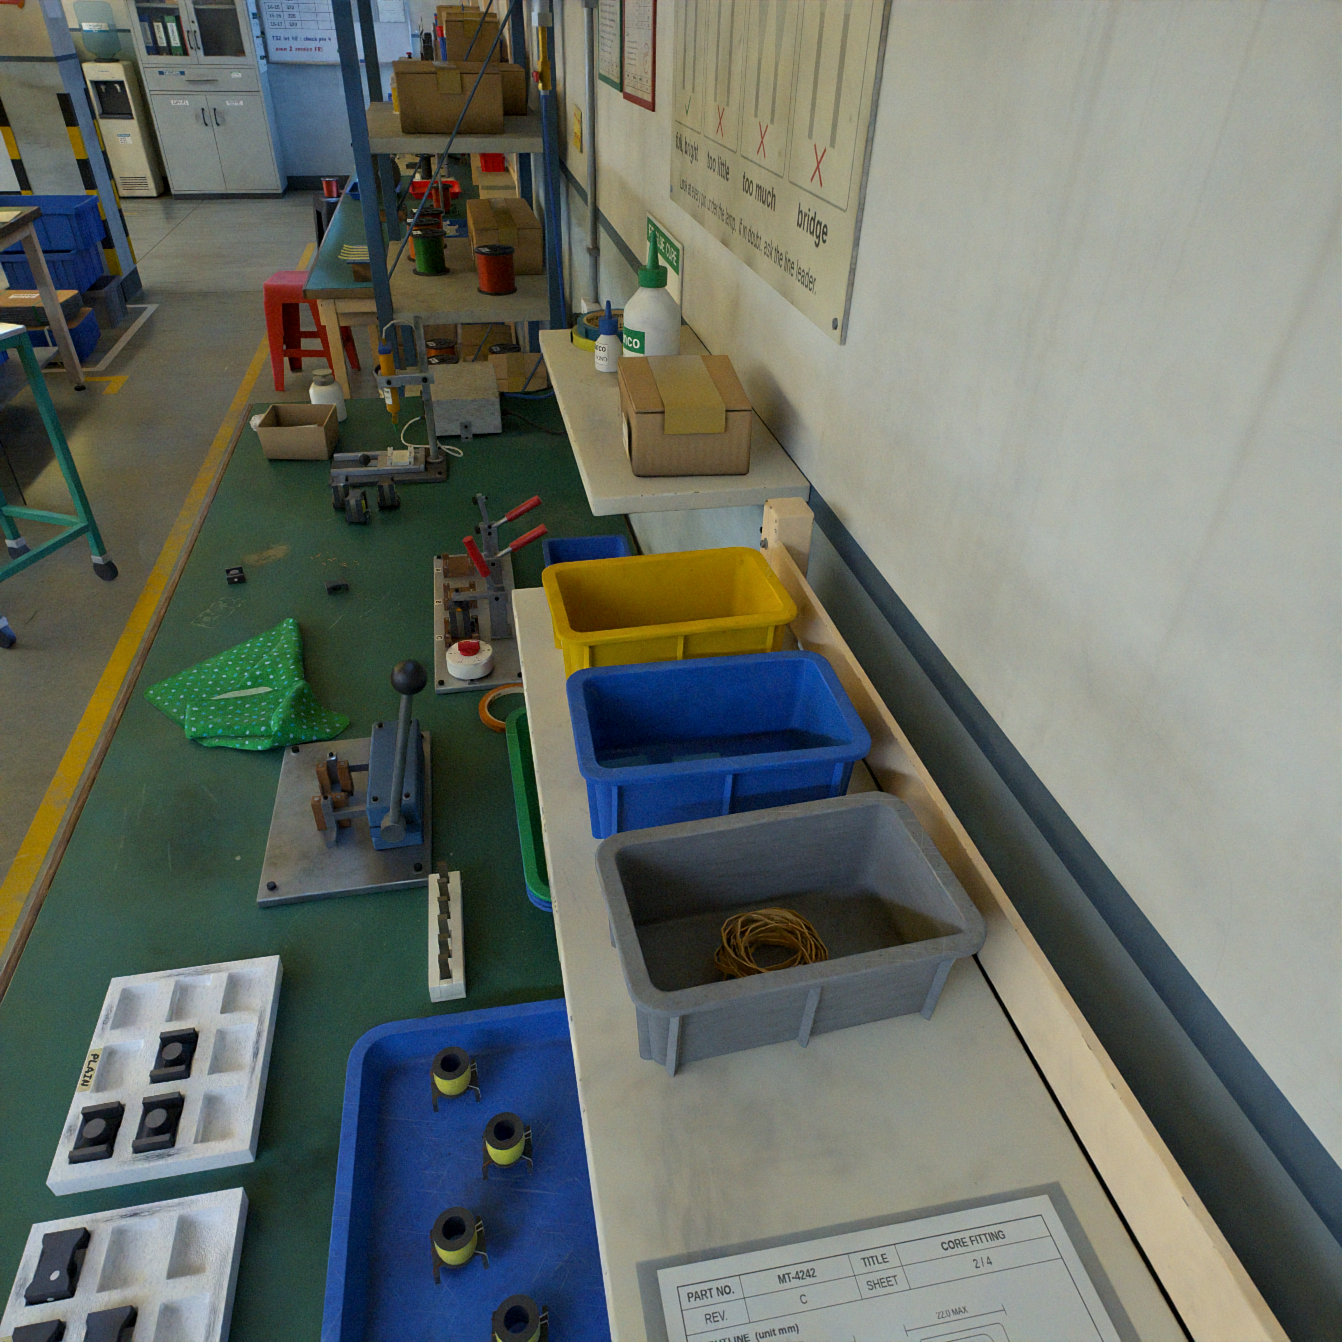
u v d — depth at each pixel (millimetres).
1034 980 392
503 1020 840
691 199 1045
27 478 3539
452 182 4504
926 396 561
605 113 1566
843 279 654
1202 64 335
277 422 1960
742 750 554
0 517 2913
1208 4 330
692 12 968
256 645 1348
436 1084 792
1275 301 315
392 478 1717
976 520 518
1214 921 370
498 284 2354
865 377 645
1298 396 310
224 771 1138
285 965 915
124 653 2631
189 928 948
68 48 4991
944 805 464
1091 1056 357
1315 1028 327
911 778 491
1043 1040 389
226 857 1026
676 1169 357
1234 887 358
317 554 1577
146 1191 741
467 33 2745
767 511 693
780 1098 381
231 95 7771
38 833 2070
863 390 650
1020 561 480
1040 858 488
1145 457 383
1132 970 423
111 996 860
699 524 1179
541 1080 821
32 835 2065
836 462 711
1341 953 314
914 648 610
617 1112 375
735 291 928
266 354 4783
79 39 7727
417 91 2025
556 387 949
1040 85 427
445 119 2066
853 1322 316
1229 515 343
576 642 549
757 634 585
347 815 1028
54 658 2605
